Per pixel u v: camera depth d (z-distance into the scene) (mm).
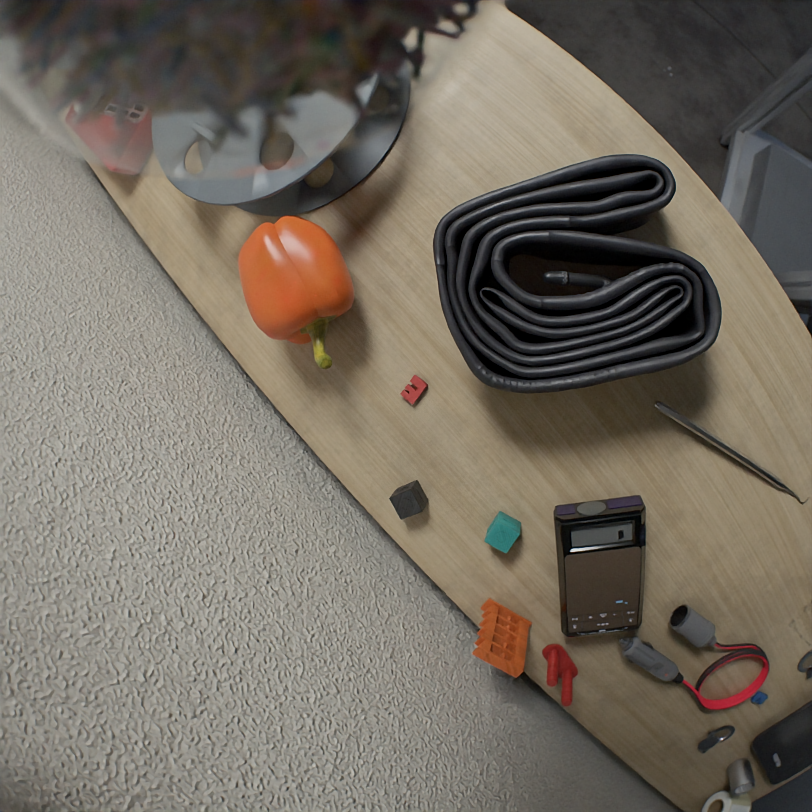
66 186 387
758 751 307
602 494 326
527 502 344
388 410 360
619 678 355
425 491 366
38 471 210
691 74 815
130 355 330
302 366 372
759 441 280
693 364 286
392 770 244
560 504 337
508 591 366
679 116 863
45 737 123
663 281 232
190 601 239
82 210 387
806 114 720
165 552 249
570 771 353
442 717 310
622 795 371
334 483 429
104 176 394
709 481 298
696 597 319
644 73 858
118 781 133
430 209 315
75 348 287
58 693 143
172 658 205
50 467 218
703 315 230
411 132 305
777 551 289
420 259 326
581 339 253
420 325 337
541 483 338
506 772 304
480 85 282
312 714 241
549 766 341
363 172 319
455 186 306
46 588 174
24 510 189
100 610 191
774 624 299
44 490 207
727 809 309
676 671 321
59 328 283
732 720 328
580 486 330
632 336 244
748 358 271
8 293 256
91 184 429
